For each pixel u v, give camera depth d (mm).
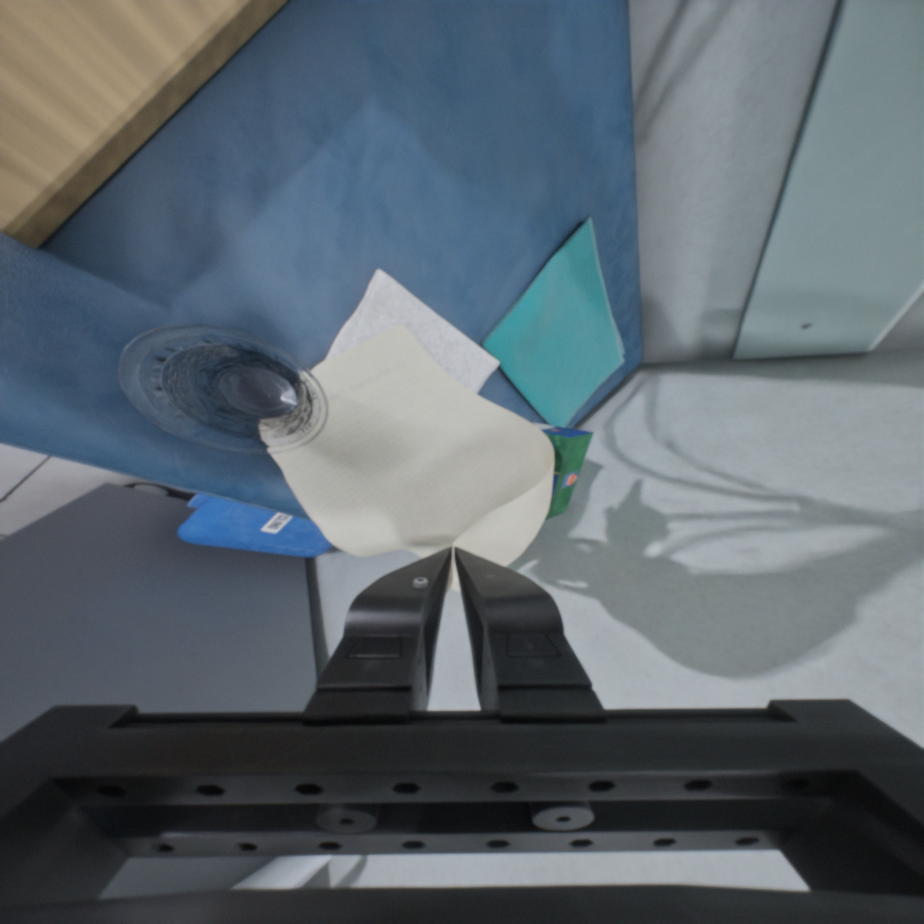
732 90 196
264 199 136
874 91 165
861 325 263
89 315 128
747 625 215
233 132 121
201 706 300
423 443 204
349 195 151
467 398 214
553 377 321
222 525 458
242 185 130
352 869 261
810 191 210
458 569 117
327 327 180
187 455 178
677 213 271
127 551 426
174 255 132
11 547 340
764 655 201
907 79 157
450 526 188
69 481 589
